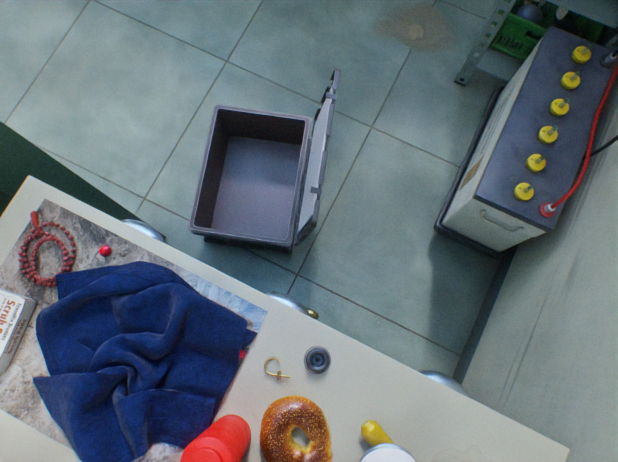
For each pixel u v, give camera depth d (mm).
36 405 662
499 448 651
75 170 1617
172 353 672
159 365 660
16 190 841
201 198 1420
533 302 1144
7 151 776
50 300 694
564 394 836
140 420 614
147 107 1668
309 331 686
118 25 1741
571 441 756
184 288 653
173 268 704
